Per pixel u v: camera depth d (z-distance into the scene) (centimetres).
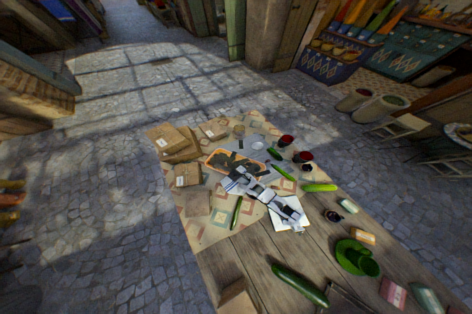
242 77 241.1
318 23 188.5
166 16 430.3
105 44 324.8
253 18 190.2
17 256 100.4
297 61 244.9
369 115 156.7
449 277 94.1
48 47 294.0
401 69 216.7
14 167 141.4
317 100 204.2
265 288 40.6
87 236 107.5
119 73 248.6
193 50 305.1
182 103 200.3
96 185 130.6
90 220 113.8
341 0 170.5
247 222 50.3
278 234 48.3
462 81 124.8
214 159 62.6
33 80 162.6
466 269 96.3
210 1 290.1
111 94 212.8
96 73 248.7
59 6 254.8
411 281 41.4
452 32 164.1
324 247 46.2
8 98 142.4
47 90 171.7
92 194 125.8
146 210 118.0
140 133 167.8
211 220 50.7
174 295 89.0
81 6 306.7
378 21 155.6
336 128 172.1
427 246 103.7
